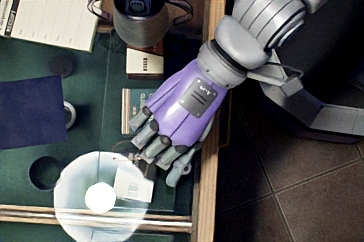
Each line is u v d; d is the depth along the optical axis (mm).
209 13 847
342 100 1513
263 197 1706
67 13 822
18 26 815
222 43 629
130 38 772
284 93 677
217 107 666
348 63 1535
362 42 1548
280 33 603
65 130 796
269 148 1735
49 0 825
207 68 640
